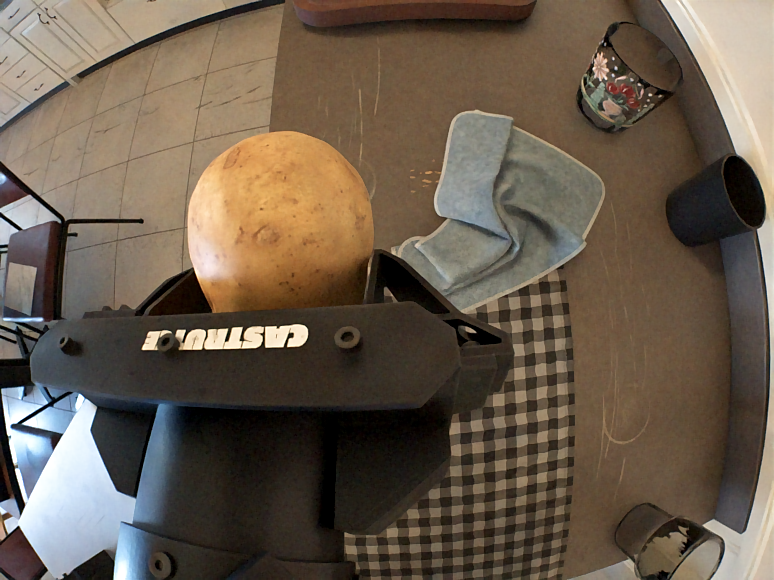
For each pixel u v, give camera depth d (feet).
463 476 0.980
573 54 1.140
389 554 0.953
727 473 0.894
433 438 0.263
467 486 0.976
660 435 0.967
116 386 0.187
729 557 0.742
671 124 1.097
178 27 4.520
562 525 0.942
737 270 0.943
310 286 0.363
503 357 0.311
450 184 1.030
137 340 0.213
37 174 4.496
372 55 1.153
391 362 0.193
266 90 4.396
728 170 0.821
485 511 0.963
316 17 1.071
